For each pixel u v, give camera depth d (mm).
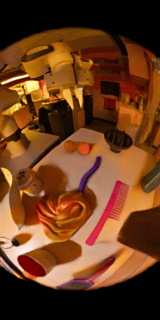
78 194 197
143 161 282
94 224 166
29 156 408
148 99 566
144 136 203
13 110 2212
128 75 953
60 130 1648
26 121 2769
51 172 293
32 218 180
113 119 2200
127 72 896
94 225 164
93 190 235
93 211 192
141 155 305
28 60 75
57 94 2691
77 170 290
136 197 194
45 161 333
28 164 369
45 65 133
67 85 161
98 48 587
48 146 449
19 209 135
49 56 91
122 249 93
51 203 174
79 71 141
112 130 344
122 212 174
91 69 1342
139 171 254
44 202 186
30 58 71
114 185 236
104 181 251
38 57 79
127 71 871
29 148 458
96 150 350
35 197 229
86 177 252
